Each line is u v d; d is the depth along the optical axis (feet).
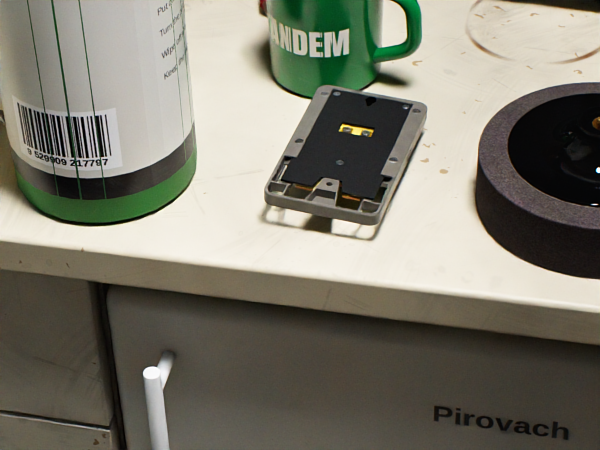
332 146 3.726
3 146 3.988
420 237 3.599
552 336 3.466
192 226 3.702
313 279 3.555
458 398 3.750
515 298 3.436
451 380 3.721
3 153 3.968
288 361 3.829
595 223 3.373
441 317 3.520
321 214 3.600
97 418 4.149
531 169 3.497
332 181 3.639
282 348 3.807
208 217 3.719
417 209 3.667
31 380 4.128
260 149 3.879
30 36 3.444
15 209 3.809
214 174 3.829
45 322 3.978
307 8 3.827
